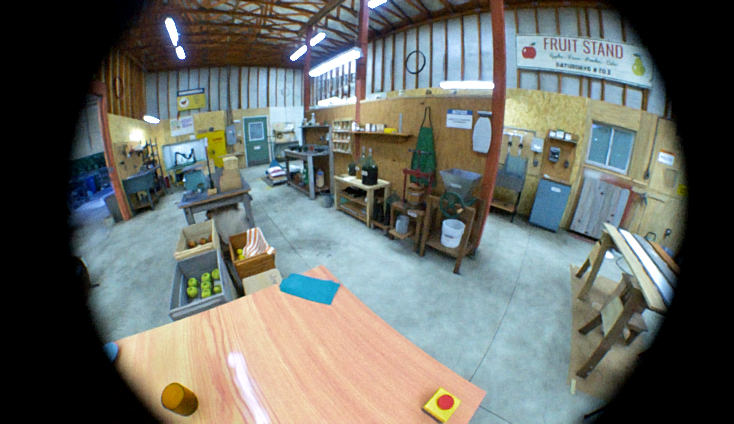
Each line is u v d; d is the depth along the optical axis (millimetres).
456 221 2082
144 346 278
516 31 2282
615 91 1455
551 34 1892
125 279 1064
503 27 1212
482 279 1762
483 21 2670
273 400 306
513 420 521
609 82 1483
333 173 3914
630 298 500
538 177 2899
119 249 1433
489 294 1557
